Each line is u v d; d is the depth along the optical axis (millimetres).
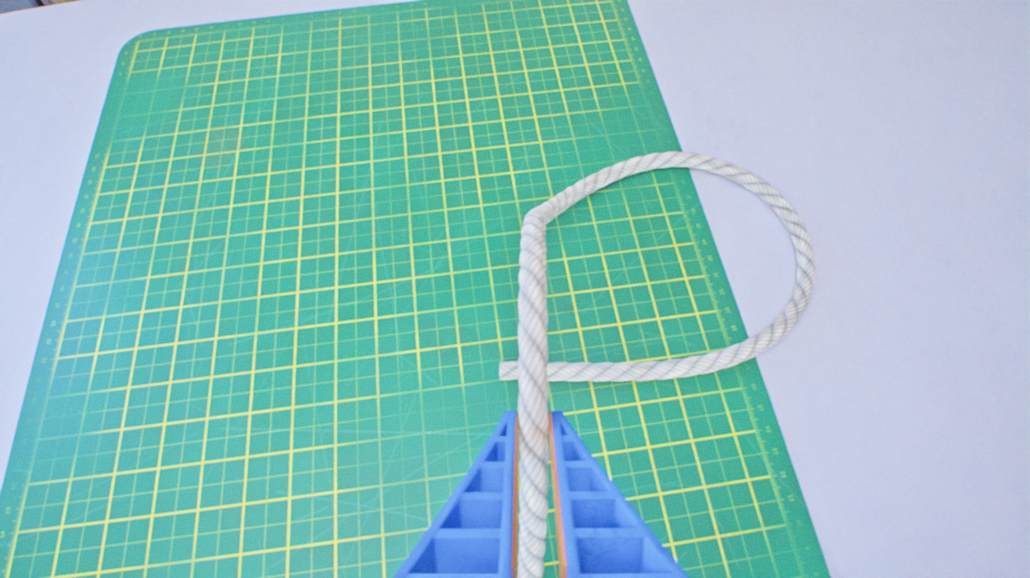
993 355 322
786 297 340
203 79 428
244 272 348
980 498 285
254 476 292
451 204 371
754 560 271
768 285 344
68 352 324
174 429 303
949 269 348
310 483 290
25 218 373
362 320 333
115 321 334
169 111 412
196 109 413
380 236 360
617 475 291
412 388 313
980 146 395
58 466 294
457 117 406
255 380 316
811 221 366
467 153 391
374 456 296
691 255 351
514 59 434
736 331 327
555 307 336
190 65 435
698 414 305
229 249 356
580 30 449
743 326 329
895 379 316
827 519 282
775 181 381
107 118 410
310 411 308
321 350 324
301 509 284
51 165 394
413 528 280
